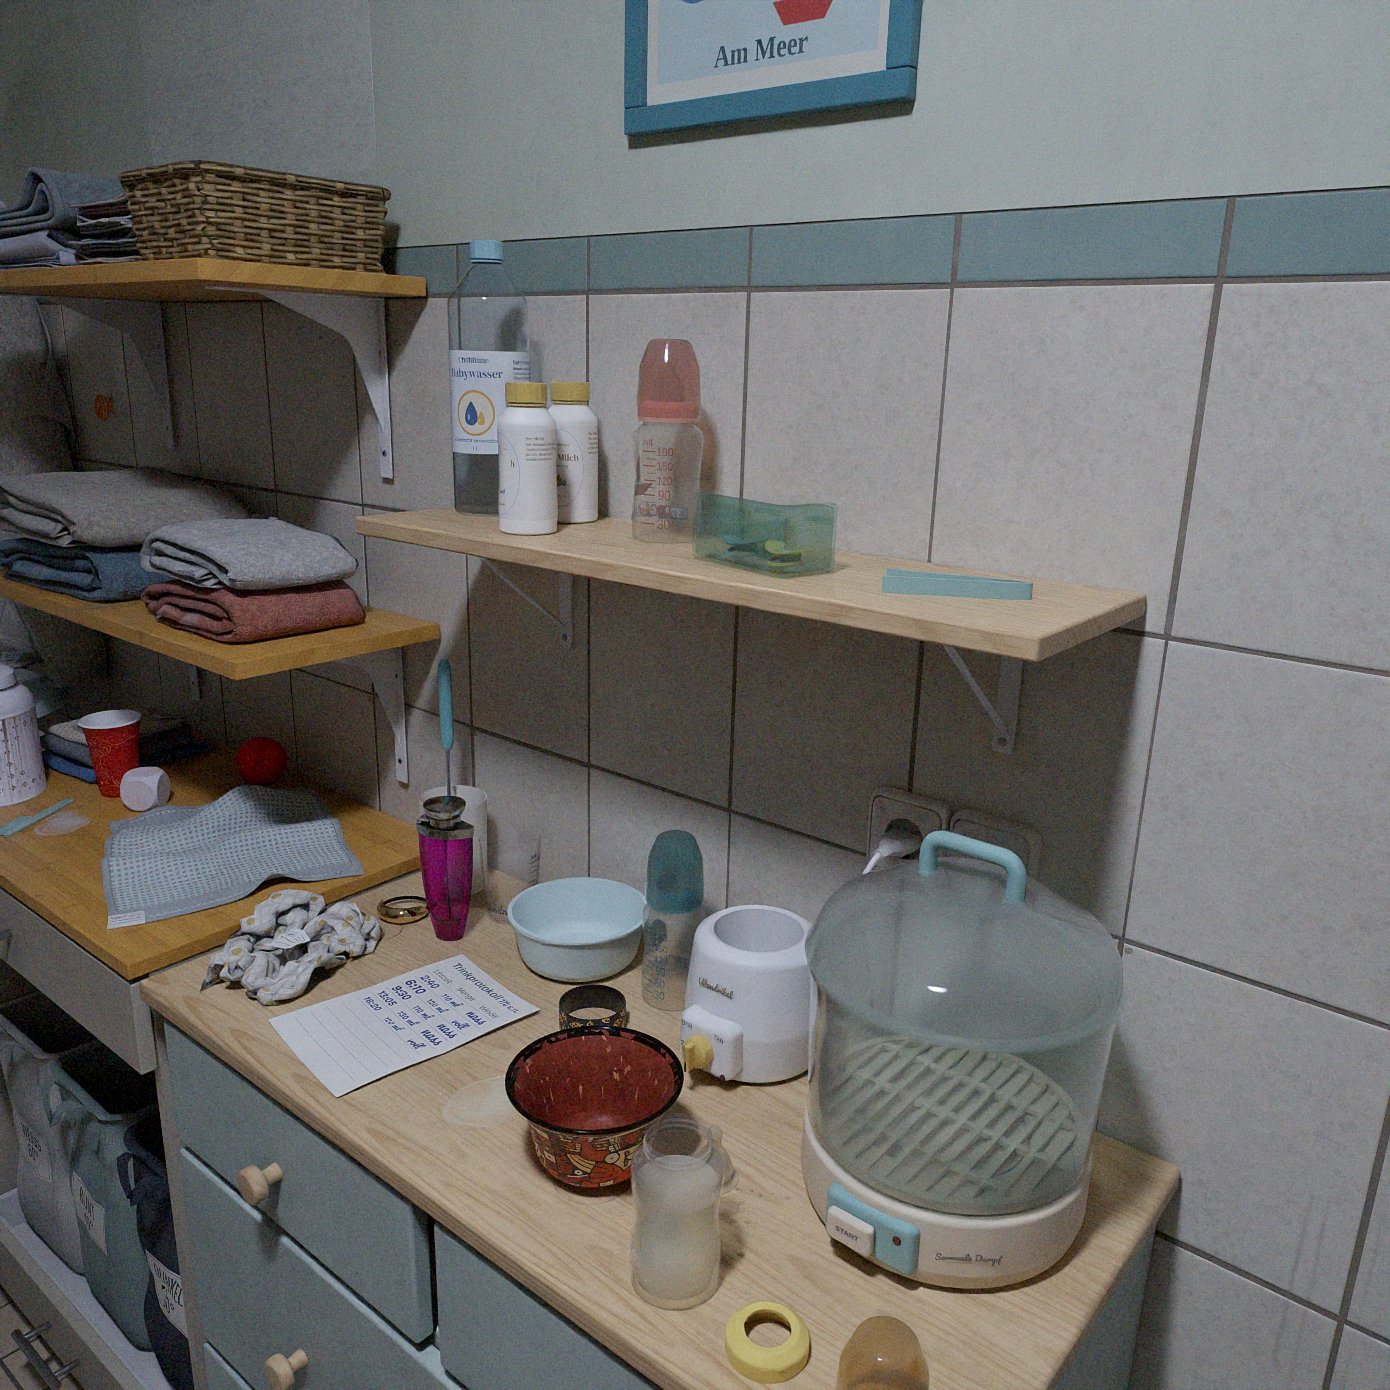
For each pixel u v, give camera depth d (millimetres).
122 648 2000
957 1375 731
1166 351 816
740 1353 726
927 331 928
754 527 1079
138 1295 1574
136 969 1176
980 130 867
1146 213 805
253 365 1559
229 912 1282
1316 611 789
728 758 1159
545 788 1351
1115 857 918
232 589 1294
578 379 1182
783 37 949
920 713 1005
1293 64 732
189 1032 1101
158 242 1174
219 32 1452
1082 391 859
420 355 1334
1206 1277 942
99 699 2107
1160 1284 970
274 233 1168
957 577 839
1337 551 773
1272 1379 924
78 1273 1758
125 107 1632
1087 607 799
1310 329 756
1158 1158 939
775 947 1083
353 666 1554
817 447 1017
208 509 1553
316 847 1449
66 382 1927
